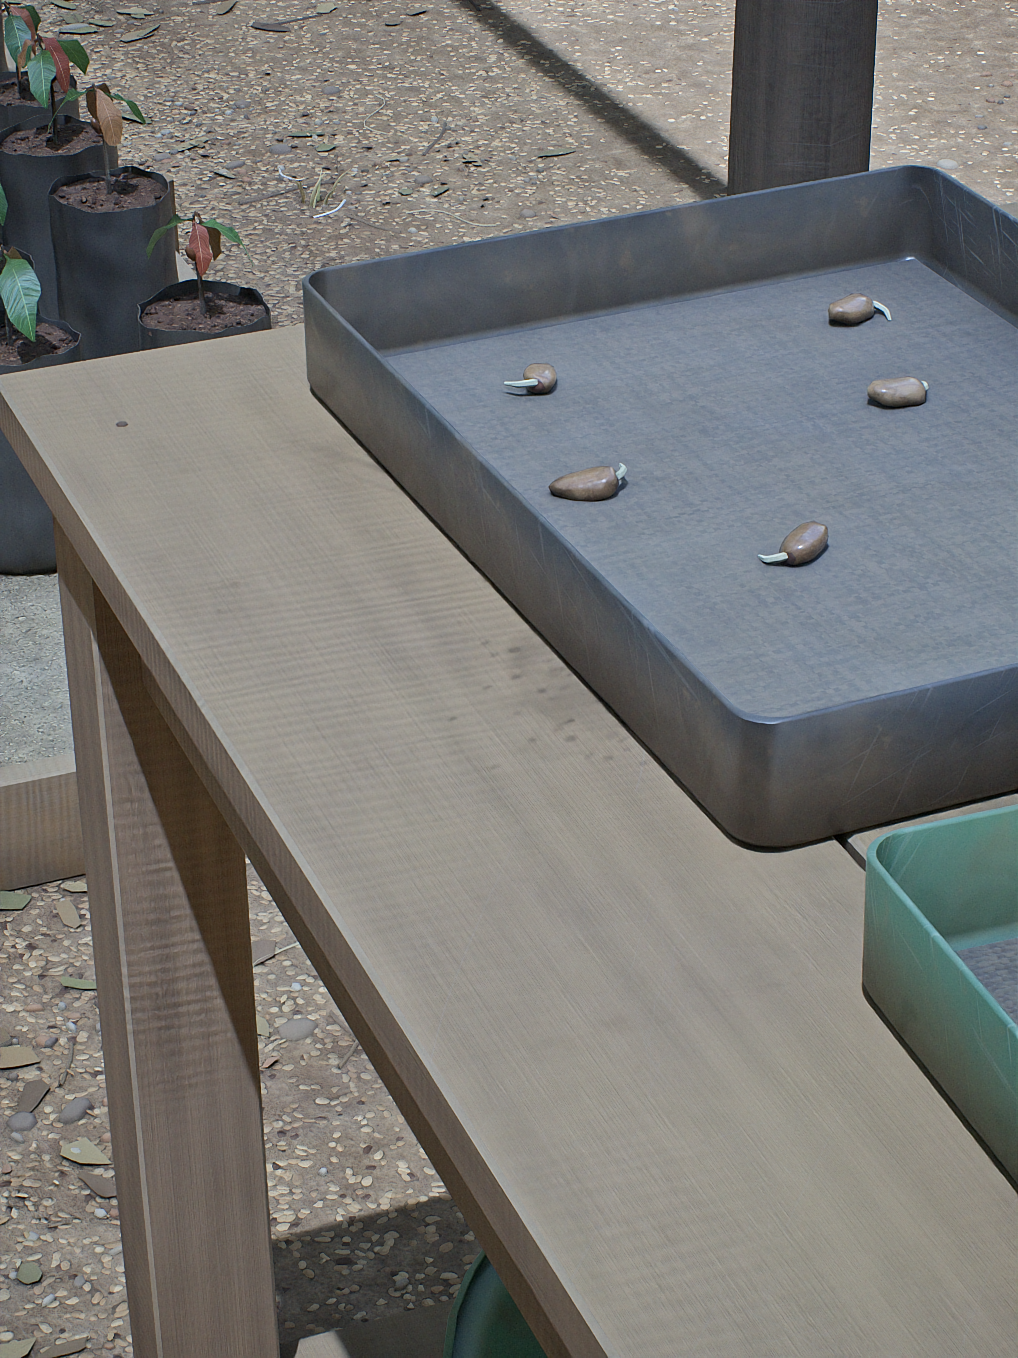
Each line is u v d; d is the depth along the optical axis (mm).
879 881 966
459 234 3502
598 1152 935
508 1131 944
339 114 3847
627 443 1323
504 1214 928
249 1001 1508
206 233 2677
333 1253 2033
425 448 1269
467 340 1422
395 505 1299
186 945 1482
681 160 3690
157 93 3926
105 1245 2044
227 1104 1529
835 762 1060
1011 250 1421
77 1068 2208
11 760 2465
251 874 2414
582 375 1382
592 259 1430
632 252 1437
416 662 1188
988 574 1217
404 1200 2077
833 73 1974
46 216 3076
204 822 1456
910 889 996
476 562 1245
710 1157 932
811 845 1074
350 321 1397
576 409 1352
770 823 1062
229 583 1244
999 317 1426
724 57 3997
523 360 1397
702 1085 962
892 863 988
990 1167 925
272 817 1099
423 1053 980
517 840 1081
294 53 4044
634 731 1134
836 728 1054
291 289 3386
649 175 3651
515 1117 950
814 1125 944
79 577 1396
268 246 3491
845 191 1466
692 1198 916
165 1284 1564
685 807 1097
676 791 1106
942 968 933
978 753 1082
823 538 1230
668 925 1035
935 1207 910
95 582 1383
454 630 1208
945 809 1092
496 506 1210
